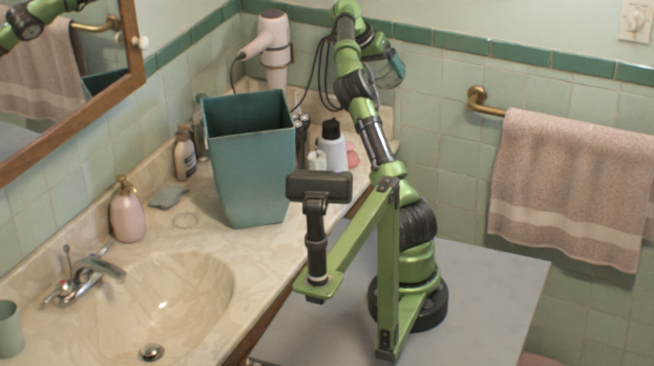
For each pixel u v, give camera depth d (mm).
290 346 1984
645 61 2228
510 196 2452
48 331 2044
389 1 2454
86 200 2241
